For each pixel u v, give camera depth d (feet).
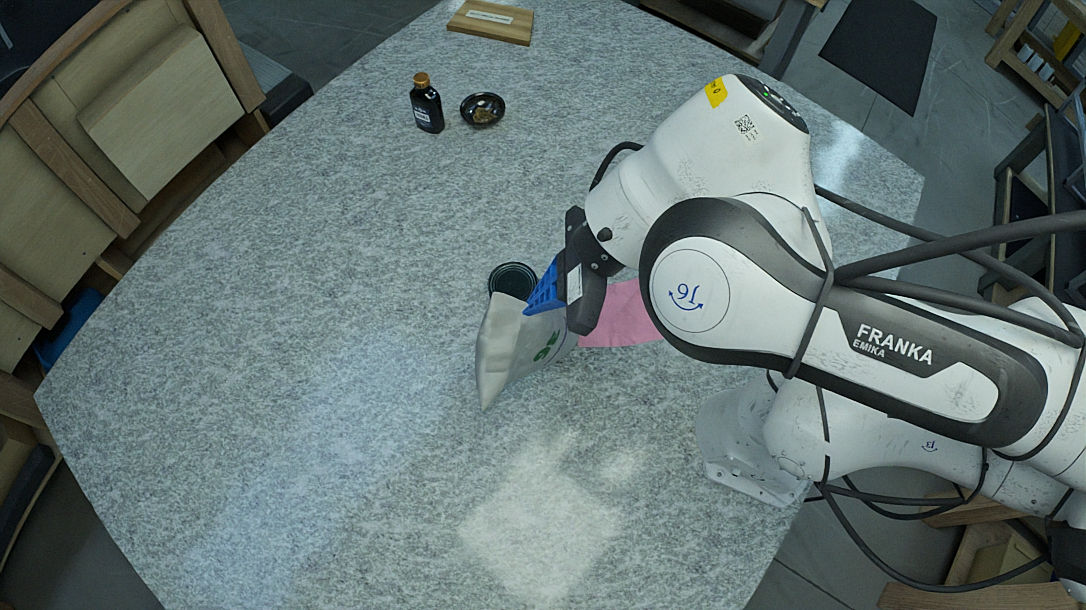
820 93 7.084
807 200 1.075
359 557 2.294
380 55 3.707
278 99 3.846
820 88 7.136
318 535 2.322
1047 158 5.082
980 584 1.091
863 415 1.360
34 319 2.699
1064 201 4.433
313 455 2.487
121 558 4.020
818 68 7.351
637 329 2.836
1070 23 8.123
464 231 3.062
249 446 2.480
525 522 2.410
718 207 0.902
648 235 1.031
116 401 2.510
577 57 3.747
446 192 3.174
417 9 7.464
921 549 4.413
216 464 2.424
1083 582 0.651
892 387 0.767
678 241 0.919
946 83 7.655
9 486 3.104
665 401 2.687
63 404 2.461
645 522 2.427
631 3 6.720
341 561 2.279
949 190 6.483
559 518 2.425
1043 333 0.629
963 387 0.693
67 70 2.167
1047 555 0.926
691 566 2.339
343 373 2.676
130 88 2.481
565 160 3.311
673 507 2.461
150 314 2.753
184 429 2.485
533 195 3.186
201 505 2.325
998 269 0.774
